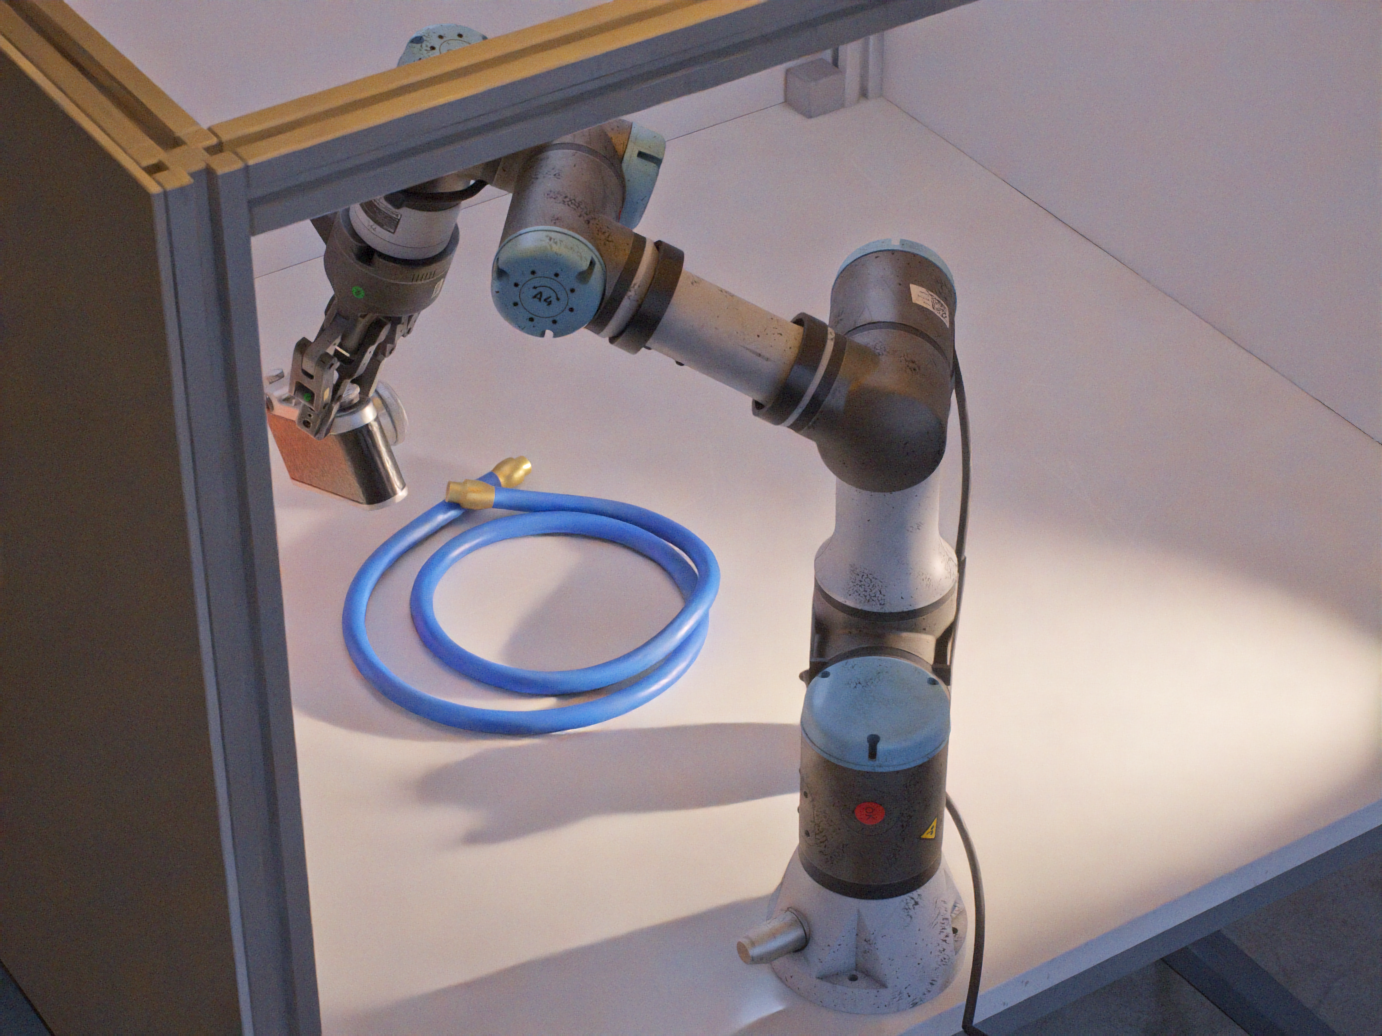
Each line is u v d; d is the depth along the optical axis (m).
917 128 3.027
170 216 1.499
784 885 2.161
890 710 2.063
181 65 2.683
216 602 1.631
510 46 1.591
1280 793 2.313
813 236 2.883
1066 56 2.815
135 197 1.506
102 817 1.885
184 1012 1.879
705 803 2.307
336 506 2.578
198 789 1.720
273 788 1.718
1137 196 2.797
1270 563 2.518
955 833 2.282
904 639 2.135
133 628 1.721
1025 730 2.367
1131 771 2.332
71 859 1.970
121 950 1.945
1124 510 2.571
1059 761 2.340
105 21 2.623
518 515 2.541
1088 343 2.752
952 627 2.173
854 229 2.892
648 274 1.920
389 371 2.723
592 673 2.389
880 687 2.081
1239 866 2.255
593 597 2.488
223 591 1.630
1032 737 2.361
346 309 2.082
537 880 2.246
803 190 2.943
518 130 1.585
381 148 1.557
